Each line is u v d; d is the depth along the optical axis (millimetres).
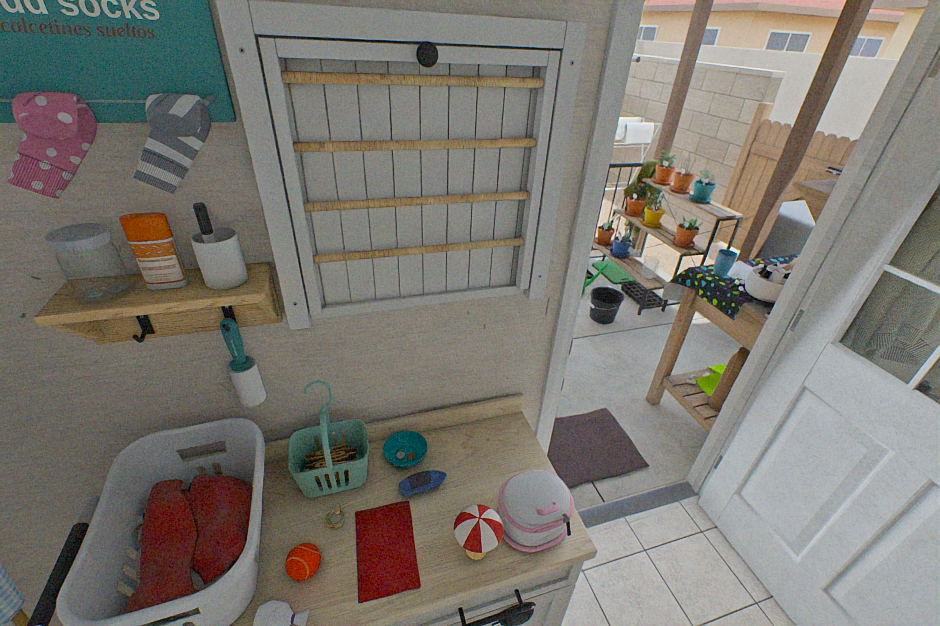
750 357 1733
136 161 687
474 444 1160
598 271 4009
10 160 640
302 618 792
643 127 5062
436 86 751
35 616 710
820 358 1429
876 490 1321
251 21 600
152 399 919
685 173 3567
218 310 839
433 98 760
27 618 1051
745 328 1932
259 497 810
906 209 1165
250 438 943
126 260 759
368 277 908
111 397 888
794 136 2703
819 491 1492
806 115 2621
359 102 729
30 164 594
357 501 1006
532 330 1143
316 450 1070
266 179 711
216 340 890
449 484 1055
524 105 814
